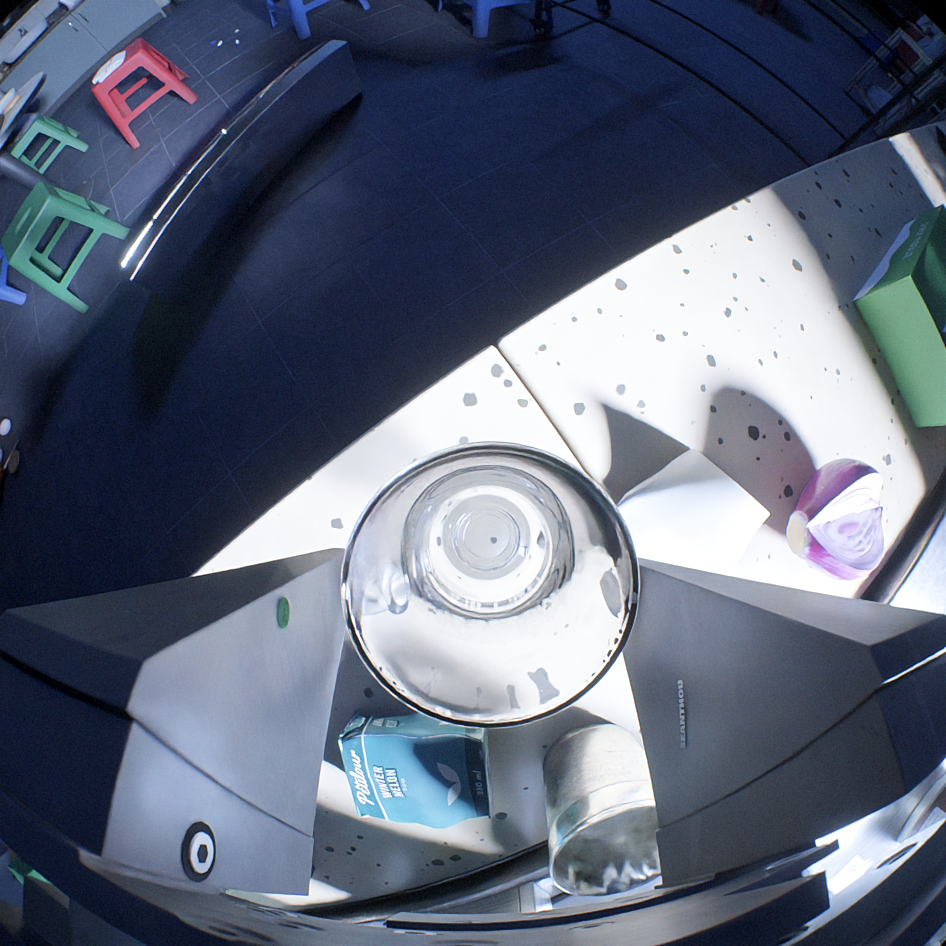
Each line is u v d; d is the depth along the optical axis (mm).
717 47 987
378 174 1065
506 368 232
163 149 1081
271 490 1101
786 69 969
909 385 207
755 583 72
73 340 1114
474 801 204
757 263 224
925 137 193
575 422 231
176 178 1083
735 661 58
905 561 218
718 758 56
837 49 903
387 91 1052
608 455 231
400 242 1070
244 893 253
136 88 914
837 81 944
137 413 1110
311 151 1067
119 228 1006
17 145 658
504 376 232
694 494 202
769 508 229
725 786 51
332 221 1074
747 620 57
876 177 211
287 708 63
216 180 856
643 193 1042
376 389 1084
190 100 1046
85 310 1102
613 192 1046
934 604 205
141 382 1106
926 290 150
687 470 202
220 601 52
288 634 67
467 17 1026
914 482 223
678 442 230
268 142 908
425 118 1053
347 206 1071
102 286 1104
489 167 1055
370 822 243
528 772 238
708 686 64
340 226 1073
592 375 230
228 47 1055
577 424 231
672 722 74
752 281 224
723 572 220
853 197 215
